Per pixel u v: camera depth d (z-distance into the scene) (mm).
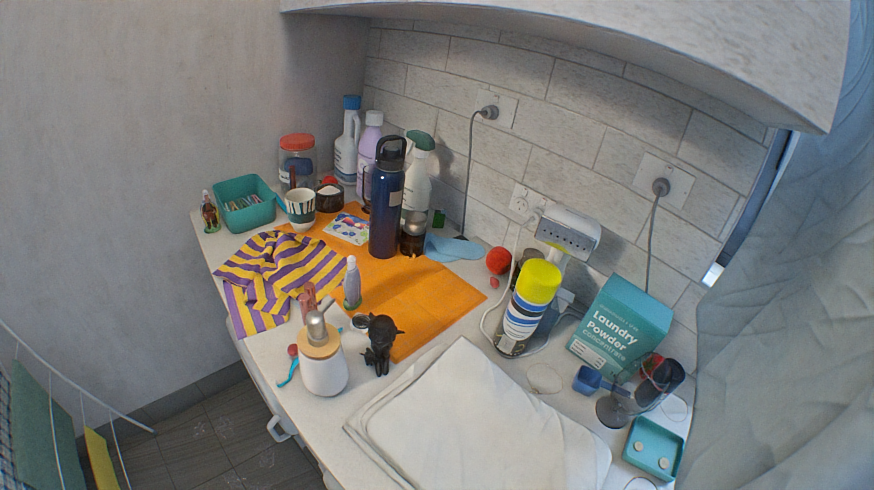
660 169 518
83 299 574
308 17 773
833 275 152
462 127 830
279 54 779
